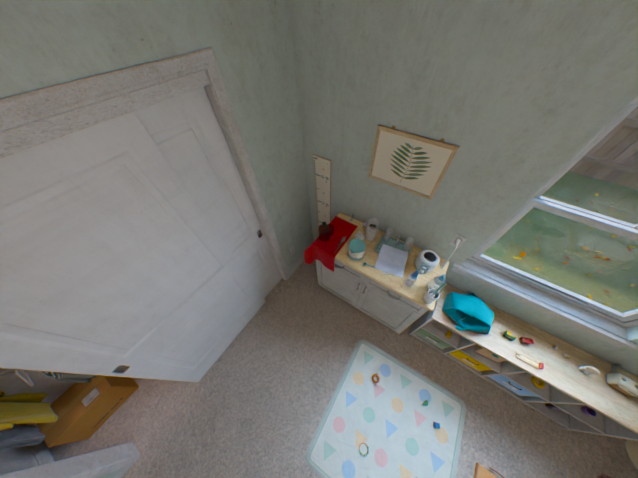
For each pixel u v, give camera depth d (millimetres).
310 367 1966
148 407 1793
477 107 923
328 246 1708
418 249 1690
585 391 1346
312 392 1851
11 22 496
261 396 1836
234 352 2046
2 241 634
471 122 971
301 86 1318
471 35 791
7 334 734
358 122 1273
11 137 565
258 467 1575
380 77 1048
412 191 1374
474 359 1766
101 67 639
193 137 997
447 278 1786
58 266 766
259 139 1265
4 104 526
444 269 1578
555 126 832
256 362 1994
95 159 724
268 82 1146
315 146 1592
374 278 1536
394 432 1683
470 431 1689
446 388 1862
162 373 1460
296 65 1243
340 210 1957
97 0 582
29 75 545
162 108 848
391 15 874
